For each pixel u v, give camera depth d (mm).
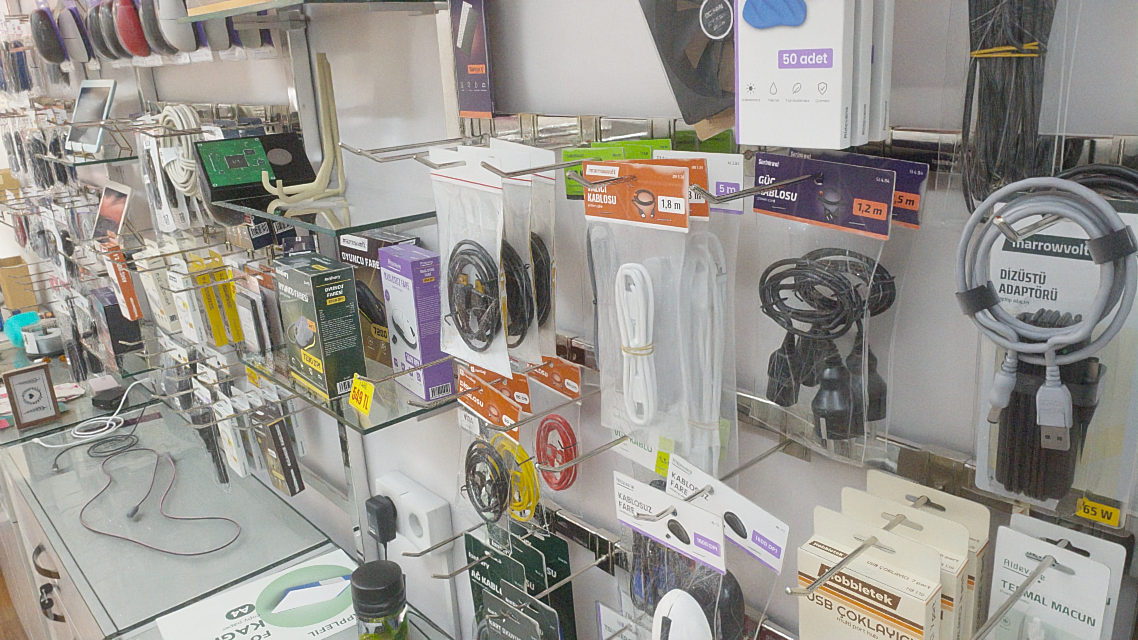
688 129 740
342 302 1085
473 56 918
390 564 1100
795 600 811
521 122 904
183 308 1515
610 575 1024
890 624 568
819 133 485
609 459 971
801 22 474
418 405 830
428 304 1046
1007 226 372
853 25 464
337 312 1083
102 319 2084
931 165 588
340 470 1575
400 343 1105
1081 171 450
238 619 1283
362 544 1508
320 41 1235
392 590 1064
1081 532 571
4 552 2652
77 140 1984
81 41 1646
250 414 1486
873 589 569
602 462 982
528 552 1005
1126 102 511
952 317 626
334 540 1688
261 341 1390
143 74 1806
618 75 815
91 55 1673
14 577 2586
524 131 904
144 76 1808
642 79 794
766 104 505
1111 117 519
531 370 922
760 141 515
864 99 486
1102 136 507
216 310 1525
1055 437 431
